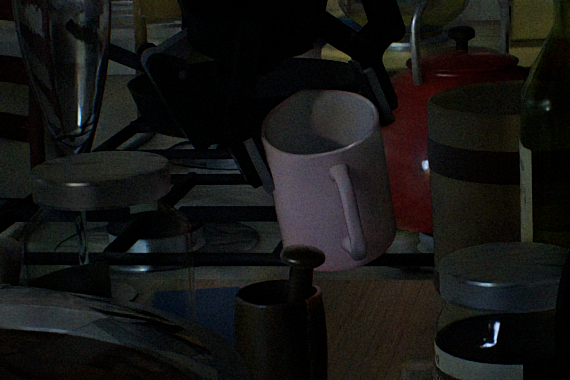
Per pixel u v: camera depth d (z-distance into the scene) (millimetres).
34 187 825
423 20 2055
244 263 1274
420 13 1299
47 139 3582
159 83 814
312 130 904
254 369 810
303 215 866
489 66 1314
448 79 1310
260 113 1658
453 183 1014
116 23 3443
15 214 1430
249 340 807
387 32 859
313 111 898
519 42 2081
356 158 849
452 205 1019
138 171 825
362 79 872
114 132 3560
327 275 1325
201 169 1714
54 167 840
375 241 885
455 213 1019
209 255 1277
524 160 895
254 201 1572
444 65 1316
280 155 847
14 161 3604
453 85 1302
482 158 993
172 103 822
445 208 1026
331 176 846
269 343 803
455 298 780
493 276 775
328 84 1856
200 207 1411
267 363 806
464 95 1084
